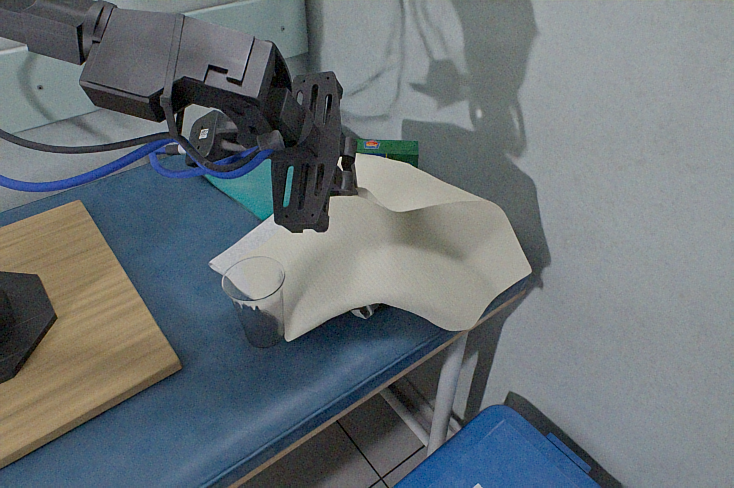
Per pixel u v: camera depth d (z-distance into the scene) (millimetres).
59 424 524
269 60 356
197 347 618
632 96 539
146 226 783
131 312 635
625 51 526
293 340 625
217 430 539
